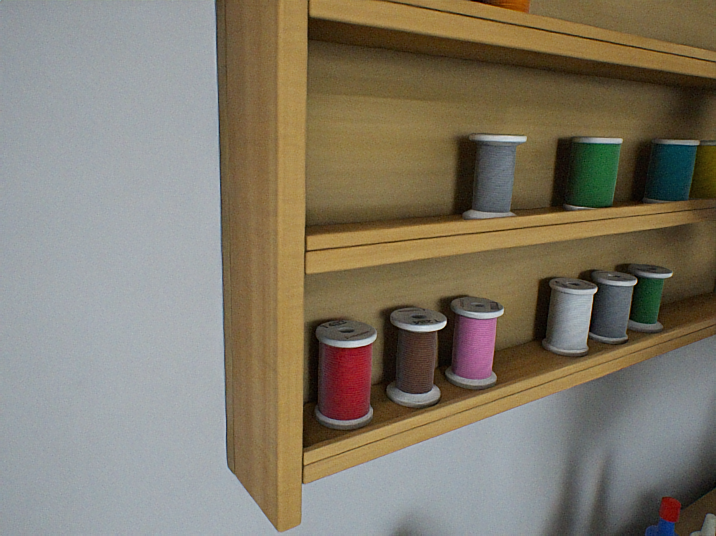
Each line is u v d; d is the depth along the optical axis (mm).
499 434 422
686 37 425
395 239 245
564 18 346
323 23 212
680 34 420
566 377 344
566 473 489
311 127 266
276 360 227
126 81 227
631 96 402
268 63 204
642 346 389
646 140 425
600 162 344
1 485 235
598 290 398
